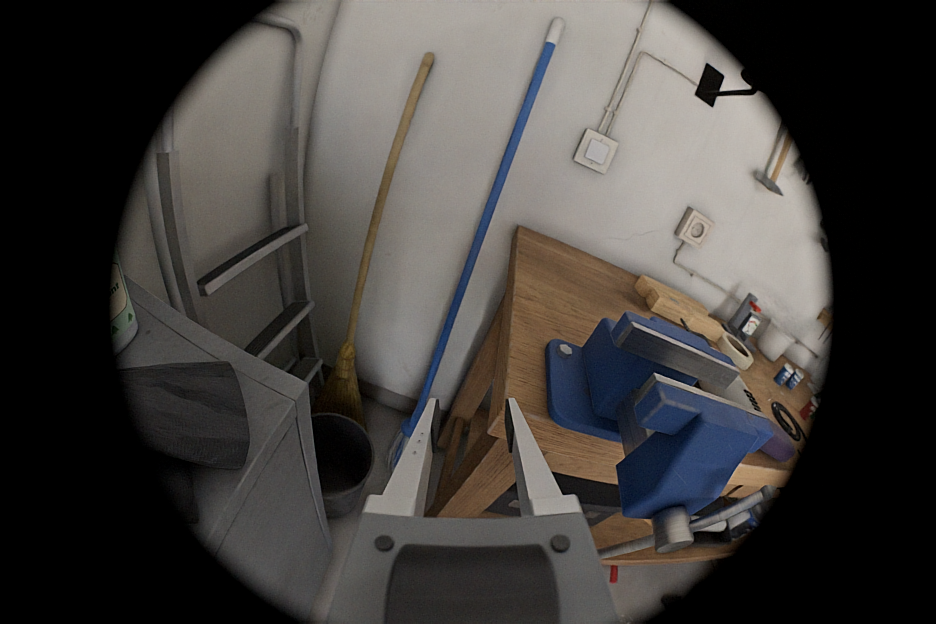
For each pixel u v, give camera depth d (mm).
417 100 619
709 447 160
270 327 742
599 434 282
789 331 775
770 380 577
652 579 843
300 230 695
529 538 83
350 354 865
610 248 768
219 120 409
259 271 749
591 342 356
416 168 739
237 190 550
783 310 744
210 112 377
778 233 632
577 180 695
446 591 53
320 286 977
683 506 171
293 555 320
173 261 390
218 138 429
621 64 530
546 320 438
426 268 884
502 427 302
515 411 182
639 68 525
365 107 668
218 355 237
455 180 742
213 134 412
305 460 305
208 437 144
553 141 657
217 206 508
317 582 557
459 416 1037
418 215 804
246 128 490
